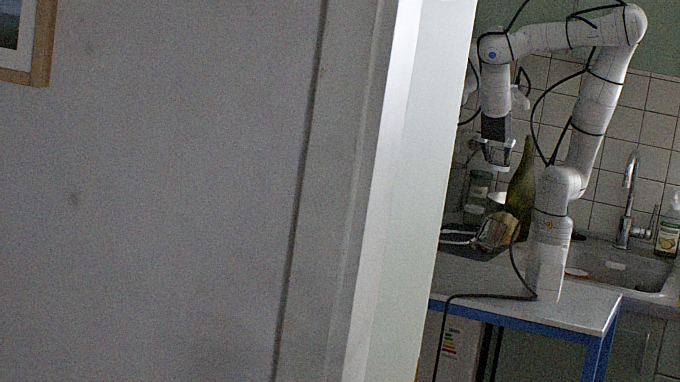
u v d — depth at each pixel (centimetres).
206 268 188.3
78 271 195.3
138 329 193.6
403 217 215.9
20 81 190.0
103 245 193.1
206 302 189.2
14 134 194.9
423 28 204.2
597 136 333.4
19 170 195.6
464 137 427.7
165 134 186.8
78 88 190.1
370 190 178.1
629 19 319.2
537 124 423.4
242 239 185.8
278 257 184.5
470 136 427.0
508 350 378.8
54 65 190.8
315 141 178.1
